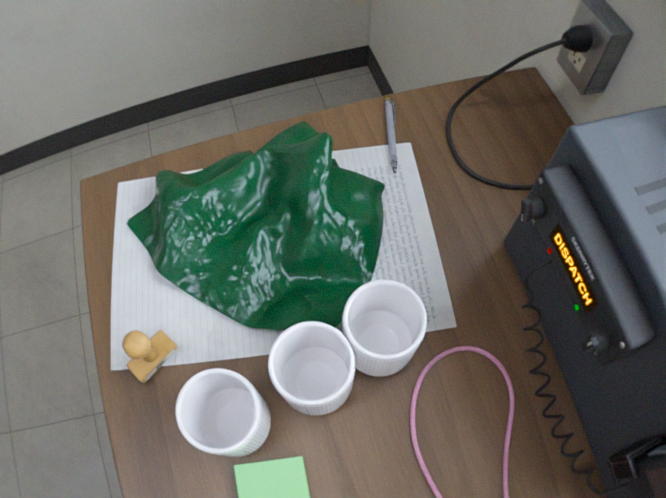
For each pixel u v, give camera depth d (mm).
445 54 1139
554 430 509
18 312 1386
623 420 446
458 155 699
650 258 372
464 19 989
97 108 1551
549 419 546
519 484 514
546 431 540
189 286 617
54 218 1532
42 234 1506
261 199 654
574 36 571
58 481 1169
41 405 1263
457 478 520
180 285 617
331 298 591
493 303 611
